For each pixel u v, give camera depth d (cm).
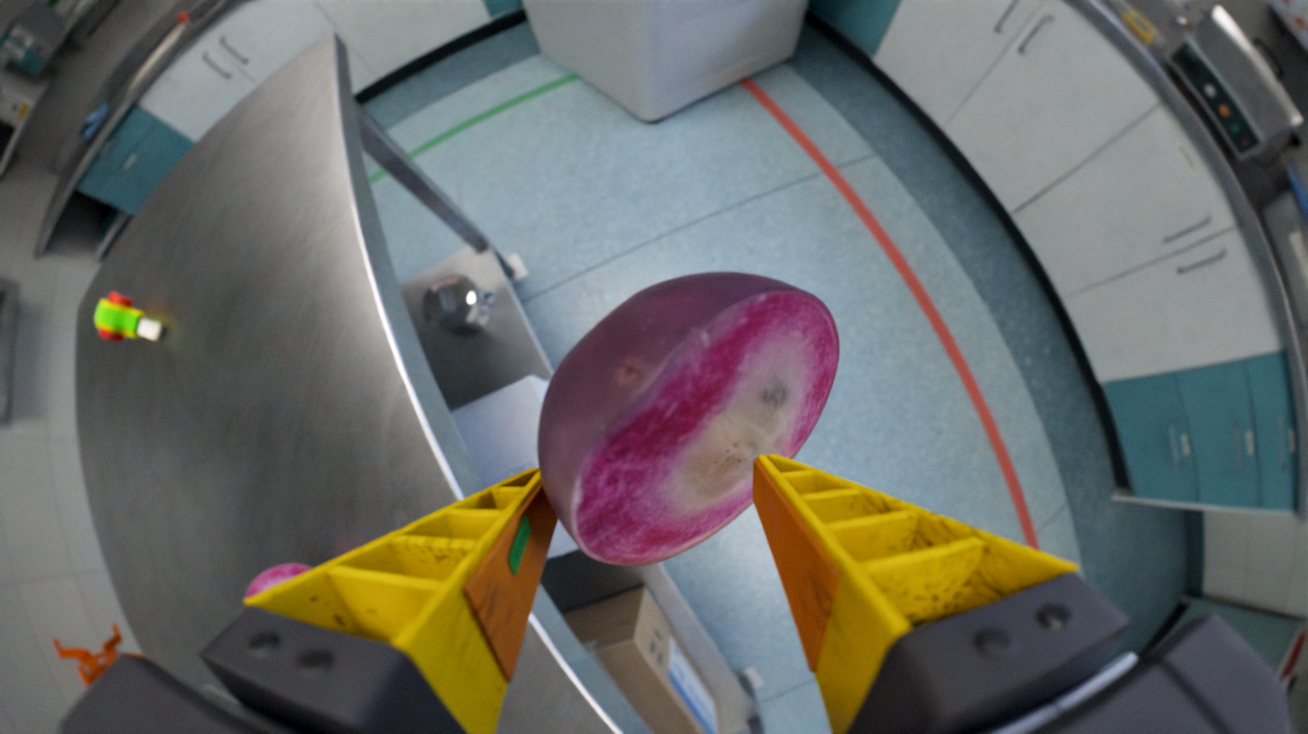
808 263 118.0
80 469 67.9
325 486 25.6
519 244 124.0
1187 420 60.0
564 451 7.2
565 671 22.9
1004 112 83.2
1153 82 32.7
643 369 6.7
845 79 127.9
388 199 130.7
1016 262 114.1
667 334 6.9
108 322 25.0
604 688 24.8
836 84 127.6
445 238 126.3
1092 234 77.3
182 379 28.1
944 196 118.9
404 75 140.4
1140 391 77.9
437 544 6.2
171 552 25.6
